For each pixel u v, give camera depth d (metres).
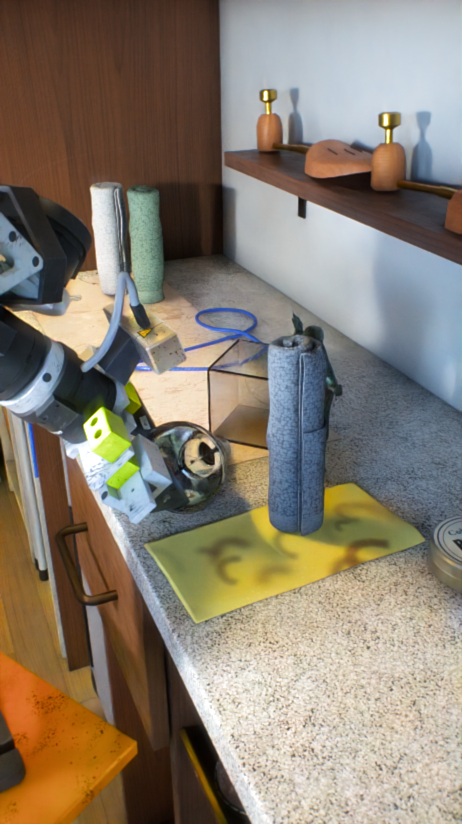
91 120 1.146
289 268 1.106
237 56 1.127
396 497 0.662
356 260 0.935
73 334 0.996
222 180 1.270
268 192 1.121
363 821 0.399
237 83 1.145
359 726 0.452
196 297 1.126
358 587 0.560
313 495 0.593
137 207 1.032
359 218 0.717
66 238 0.518
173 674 0.675
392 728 0.450
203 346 0.953
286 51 0.992
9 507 2.143
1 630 1.719
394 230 0.670
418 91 0.766
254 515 0.636
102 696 1.446
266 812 0.404
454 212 0.616
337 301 0.997
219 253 1.327
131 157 1.194
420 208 0.693
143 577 0.575
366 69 0.839
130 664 0.739
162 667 0.671
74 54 1.098
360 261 0.927
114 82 1.136
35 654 1.654
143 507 0.508
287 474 0.590
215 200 1.281
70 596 1.522
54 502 1.412
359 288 0.941
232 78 1.157
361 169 0.771
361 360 0.920
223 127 1.224
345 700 0.469
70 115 1.131
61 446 1.282
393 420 0.786
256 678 0.484
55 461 1.375
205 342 0.969
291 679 0.483
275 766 0.428
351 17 0.846
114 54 1.120
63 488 1.406
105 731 0.512
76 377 0.530
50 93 1.108
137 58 1.135
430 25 0.731
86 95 1.128
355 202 0.719
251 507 0.650
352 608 0.540
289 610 0.539
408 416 0.793
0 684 0.548
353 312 0.965
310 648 0.507
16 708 0.529
